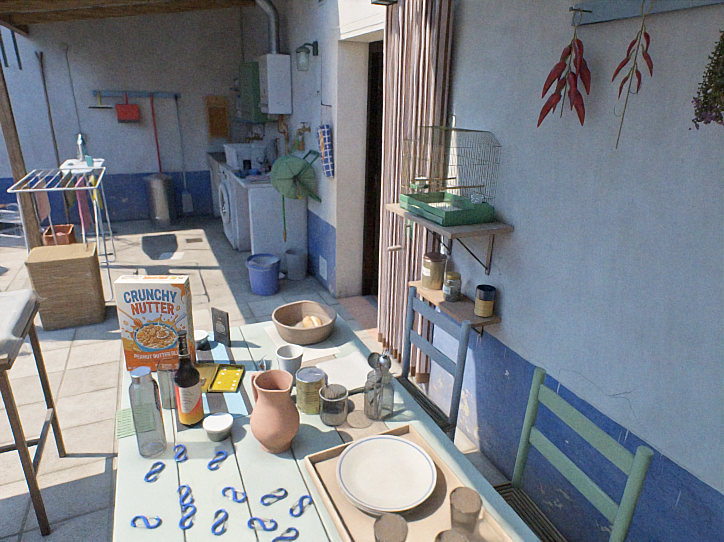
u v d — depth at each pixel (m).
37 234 4.288
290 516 0.990
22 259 4.583
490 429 2.138
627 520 1.085
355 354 1.568
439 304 2.087
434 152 2.160
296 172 3.773
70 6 3.863
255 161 4.869
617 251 1.435
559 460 1.283
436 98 2.075
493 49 1.821
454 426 1.737
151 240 5.276
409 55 2.188
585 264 1.548
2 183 5.380
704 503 1.289
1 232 4.966
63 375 2.740
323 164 3.546
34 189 3.316
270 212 4.148
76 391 2.598
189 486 1.059
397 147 2.433
